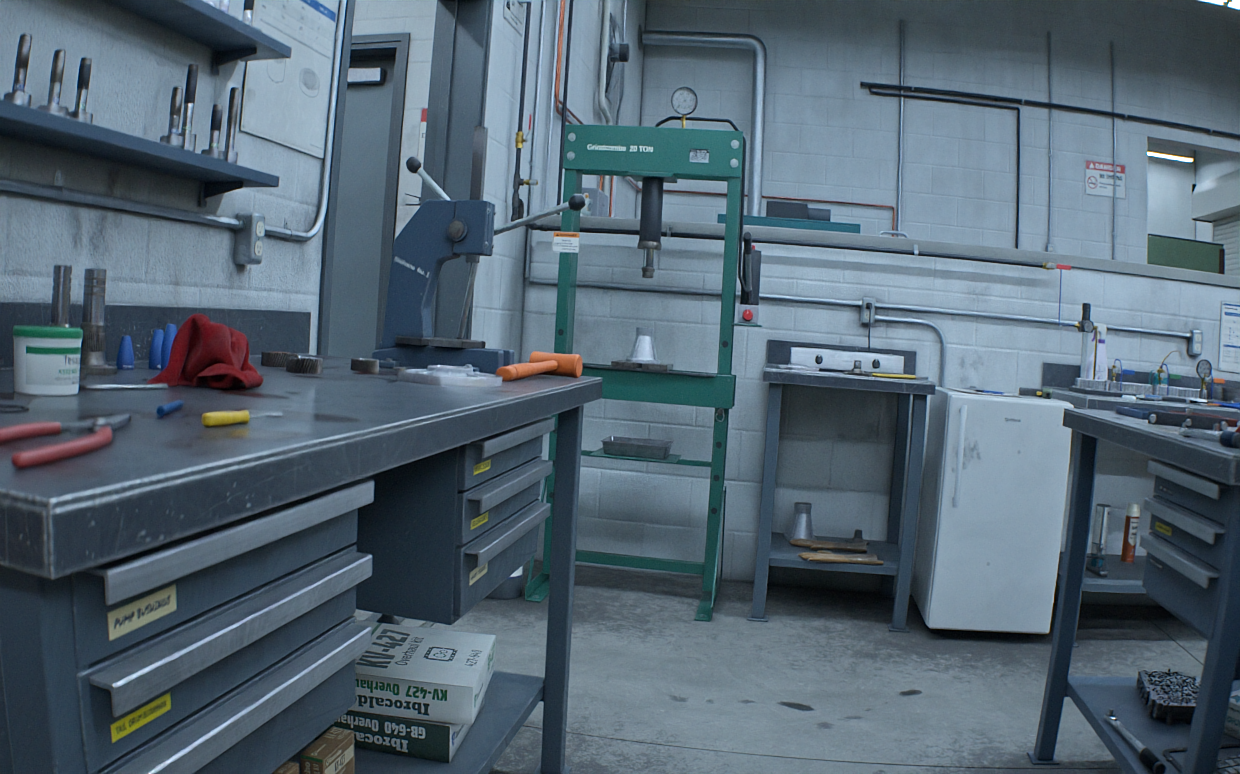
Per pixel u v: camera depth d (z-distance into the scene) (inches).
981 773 92.79
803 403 169.18
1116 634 141.21
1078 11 266.36
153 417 37.71
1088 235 269.43
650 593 161.43
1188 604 60.65
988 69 273.07
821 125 283.48
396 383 66.34
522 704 85.07
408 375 68.48
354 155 182.86
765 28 285.21
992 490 137.74
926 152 277.96
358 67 182.15
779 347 169.22
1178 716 79.06
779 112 285.60
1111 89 265.64
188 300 75.18
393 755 71.80
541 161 183.27
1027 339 161.35
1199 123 260.13
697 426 172.76
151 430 34.08
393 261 84.84
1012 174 273.28
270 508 33.96
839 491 168.58
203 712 30.10
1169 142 265.94
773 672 124.99
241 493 30.12
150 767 25.77
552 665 90.40
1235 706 74.72
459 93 144.70
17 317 54.36
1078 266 158.55
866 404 167.15
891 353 165.66
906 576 144.38
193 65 68.15
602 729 103.72
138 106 65.60
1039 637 140.94
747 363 170.71
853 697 116.13
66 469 24.77
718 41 277.40
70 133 51.64
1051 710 94.12
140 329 68.28
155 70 67.07
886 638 140.97
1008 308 161.79
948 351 164.12
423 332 84.60
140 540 24.64
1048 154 270.76
